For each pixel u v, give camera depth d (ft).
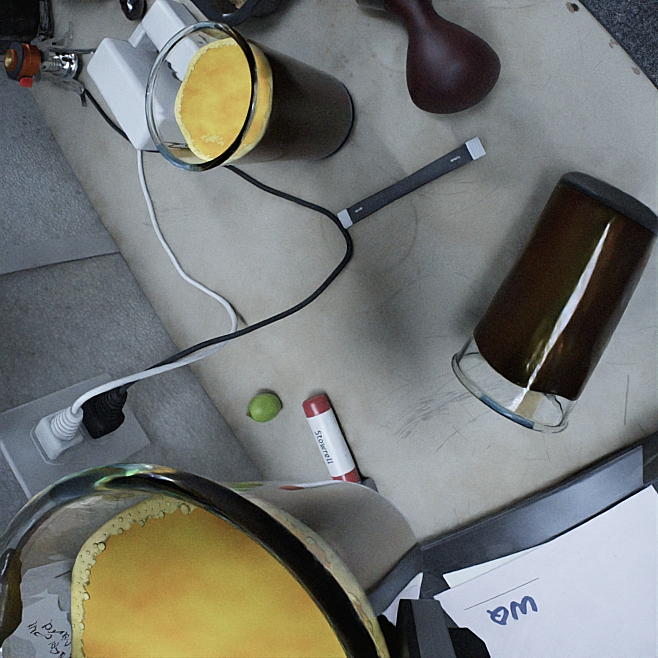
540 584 1.131
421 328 1.171
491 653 1.246
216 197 1.377
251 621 0.278
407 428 1.247
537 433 1.084
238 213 1.352
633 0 2.553
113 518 0.320
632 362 0.948
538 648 1.168
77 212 1.595
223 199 1.366
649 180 0.856
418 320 1.170
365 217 1.165
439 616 0.248
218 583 0.288
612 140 0.874
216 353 1.505
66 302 1.390
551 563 1.106
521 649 1.195
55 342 1.298
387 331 1.215
